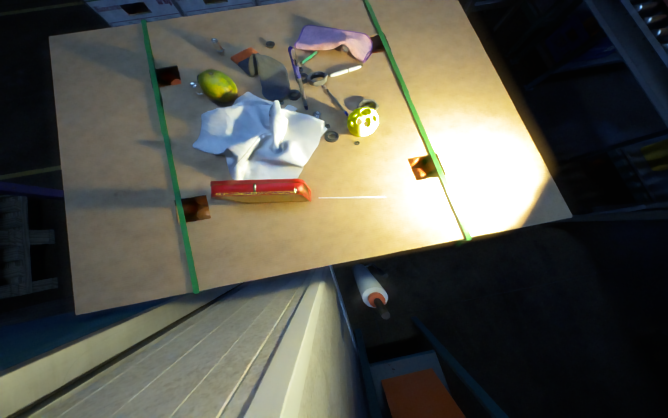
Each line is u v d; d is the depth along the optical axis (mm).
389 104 429
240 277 366
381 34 453
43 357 253
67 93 430
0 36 1443
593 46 1123
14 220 1073
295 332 317
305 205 390
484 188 398
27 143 1302
